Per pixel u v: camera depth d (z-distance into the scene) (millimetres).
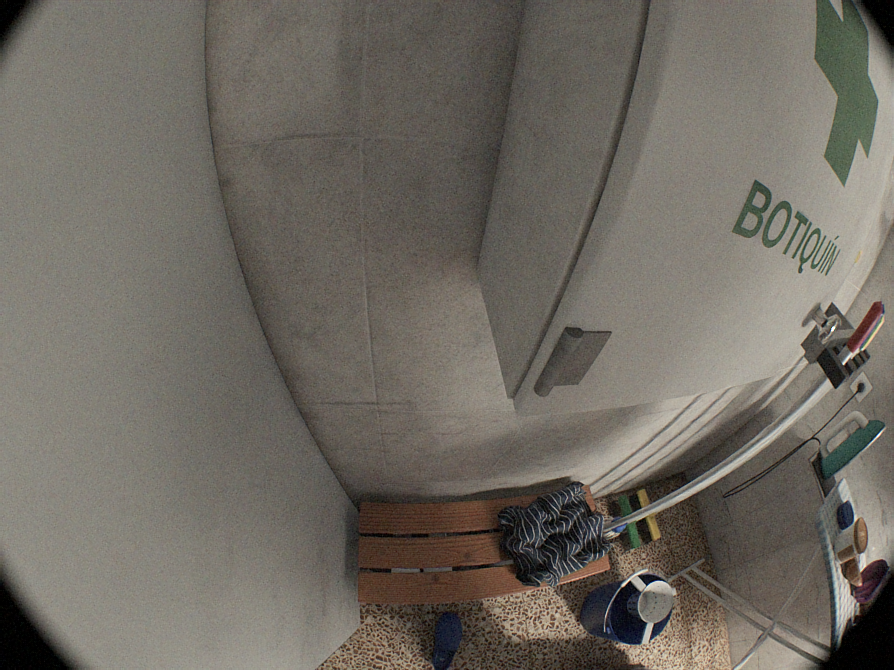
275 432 340
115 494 83
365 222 250
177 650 60
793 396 695
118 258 107
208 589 131
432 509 764
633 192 84
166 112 117
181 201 158
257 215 233
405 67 170
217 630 113
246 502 238
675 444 806
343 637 454
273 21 130
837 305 418
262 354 316
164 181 136
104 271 96
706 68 52
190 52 114
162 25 76
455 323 336
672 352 146
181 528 132
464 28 152
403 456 581
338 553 584
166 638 59
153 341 141
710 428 786
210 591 132
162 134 121
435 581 604
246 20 124
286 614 244
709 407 633
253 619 171
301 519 388
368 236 259
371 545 662
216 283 219
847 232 87
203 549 148
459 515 757
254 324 296
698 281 111
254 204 226
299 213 237
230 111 170
